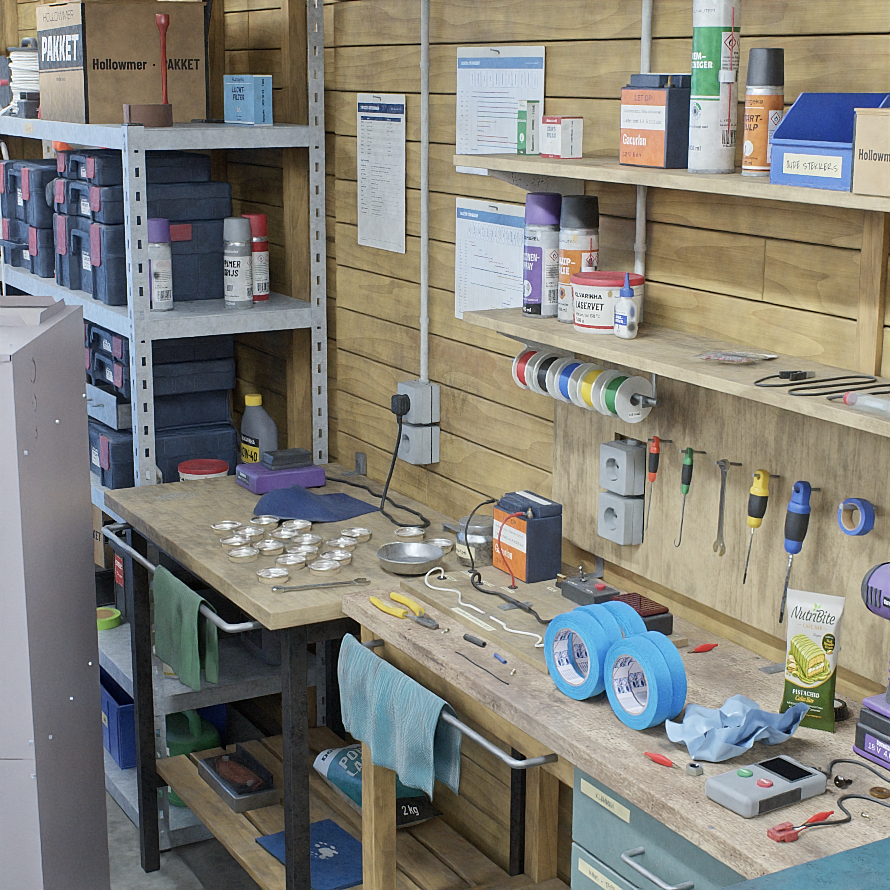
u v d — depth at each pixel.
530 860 2.963
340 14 3.447
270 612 2.658
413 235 3.301
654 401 2.387
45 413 2.814
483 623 2.506
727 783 1.913
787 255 2.287
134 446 3.488
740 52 2.329
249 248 3.552
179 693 3.633
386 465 3.482
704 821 1.874
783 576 2.331
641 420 2.599
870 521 2.116
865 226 2.127
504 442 3.035
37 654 2.754
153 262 3.503
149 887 3.530
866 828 1.856
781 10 2.241
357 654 2.559
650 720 2.100
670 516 2.557
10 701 2.709
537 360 2.643
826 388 2.051
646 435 2.591
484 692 2.292
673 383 2.514
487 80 2.935
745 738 2.083
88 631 3.187
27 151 5.926
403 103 3.226
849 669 2.228
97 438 3.814
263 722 4.322
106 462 3.745
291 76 3.715
